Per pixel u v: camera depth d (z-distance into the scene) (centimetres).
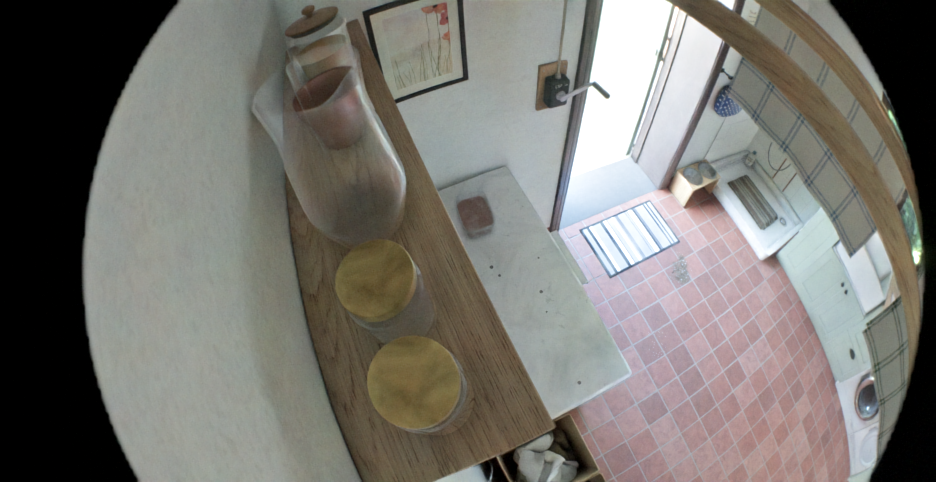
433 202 44.2
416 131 122.6
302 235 42.4
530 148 159.1
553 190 197.3
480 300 38.7
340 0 67.7
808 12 113.9
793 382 190.4
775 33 40.7
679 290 222.8
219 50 25.5
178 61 15.2
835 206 46.6
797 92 18.1
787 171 234.5
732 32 21.0
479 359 36.0
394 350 26.1
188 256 17.4
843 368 169.9
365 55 60.7
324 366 35.4
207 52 21.9
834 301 174.4
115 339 7.2
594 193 254.4
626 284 224.9
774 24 39.2
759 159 261.8
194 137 20.3
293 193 45.5
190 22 15.1
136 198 11.2
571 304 129.0
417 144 128.1
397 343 26.4
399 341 26.5
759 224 239.5
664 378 198.6
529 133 150.2
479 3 87.9
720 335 208.9
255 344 23.7
